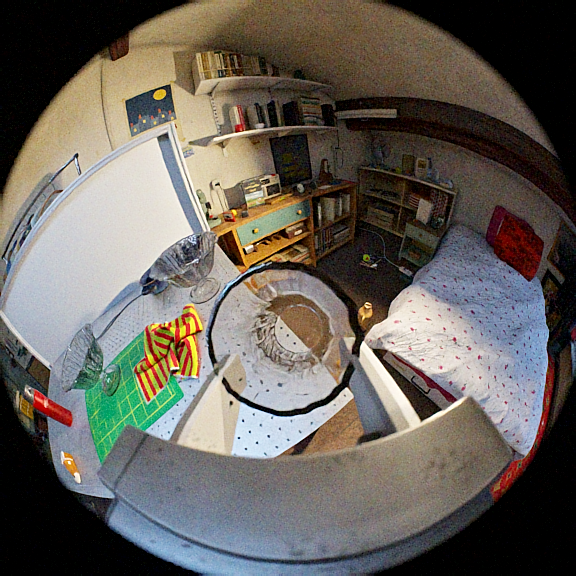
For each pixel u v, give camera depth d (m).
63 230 0.263
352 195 1.542
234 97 0.732
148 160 0.404
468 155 0.808
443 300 0.757
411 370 0.769
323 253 1.717
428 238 1.190
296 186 1.393
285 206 1.130
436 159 1.184
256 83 0.655
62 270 0.312
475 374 0.419
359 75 0.577
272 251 1.307
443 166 1.164
